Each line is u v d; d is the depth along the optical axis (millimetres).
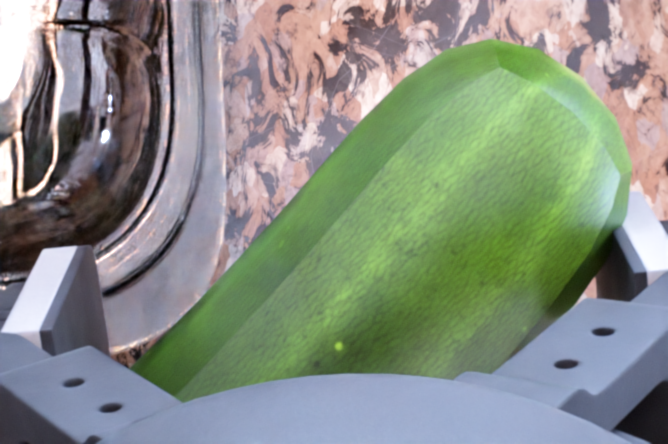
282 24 356
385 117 222
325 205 222
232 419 113
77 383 176
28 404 170
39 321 211
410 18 359
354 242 217
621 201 221
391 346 217
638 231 220
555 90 216
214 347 225
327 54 355
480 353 219
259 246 231
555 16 362
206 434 112
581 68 360
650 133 359
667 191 356
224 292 229
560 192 213
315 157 350
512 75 216
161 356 232
